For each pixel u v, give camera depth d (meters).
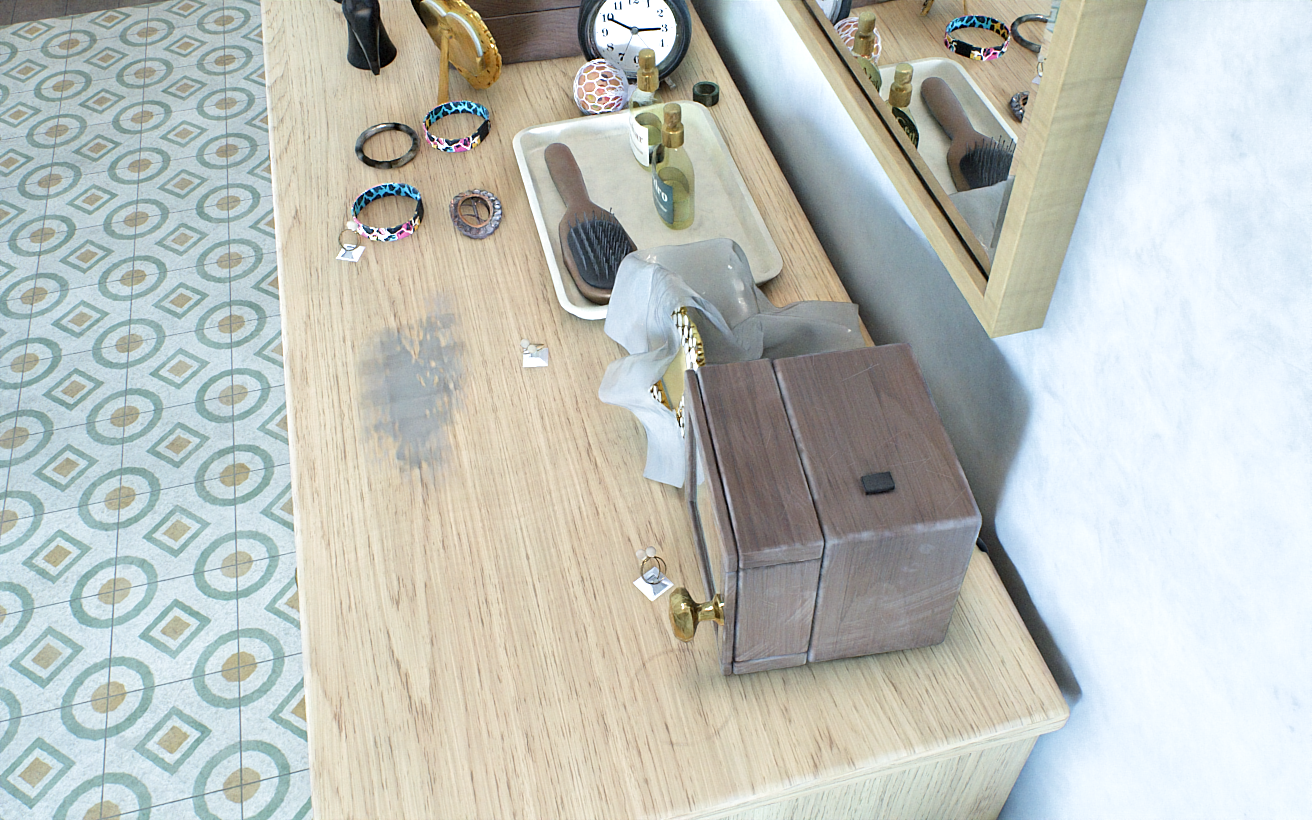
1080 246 0.659
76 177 2.690
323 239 1.087
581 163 1.148
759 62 1.187
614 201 1.107
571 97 1.226
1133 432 0.645
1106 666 0.731
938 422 0.724
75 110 2.868
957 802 0.879
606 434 0.920
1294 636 0.546
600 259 1.018
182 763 1.738
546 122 1.198
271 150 1.183
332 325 1.011
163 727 1.777
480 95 1.233
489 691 0.777
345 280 1.048
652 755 0.744
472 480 0.894
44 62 3.015
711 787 0.728
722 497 0.693
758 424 0.727
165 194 2.638
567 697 0.772
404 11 1.349
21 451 2.149
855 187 0.991
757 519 0.679
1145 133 0.578
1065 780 0.824
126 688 1.822
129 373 2.272
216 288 2.426
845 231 1.039
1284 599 0.547
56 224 2.580
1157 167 0.575
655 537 0.854
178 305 2.395
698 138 1.169
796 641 0.750
